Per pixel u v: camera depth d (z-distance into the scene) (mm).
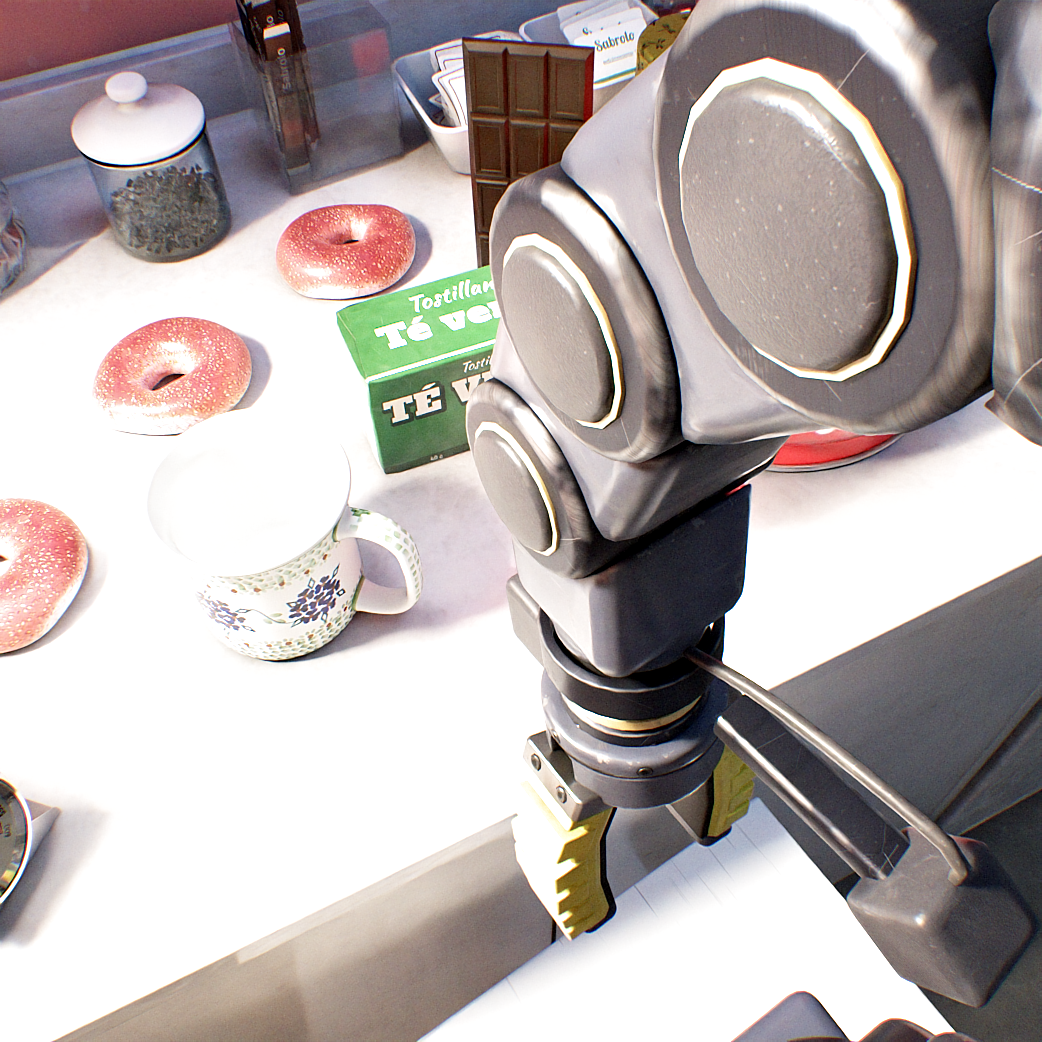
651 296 134
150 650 548
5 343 682
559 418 169
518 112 597
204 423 512
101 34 752
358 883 477
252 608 494
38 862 484
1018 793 1313
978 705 883
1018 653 811
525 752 289
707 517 211
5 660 546
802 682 549
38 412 646
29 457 625
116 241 740
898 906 205
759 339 109
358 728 521
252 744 517
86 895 475
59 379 662
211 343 641
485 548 583
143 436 634
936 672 740
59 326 690
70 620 559
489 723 522
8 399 653
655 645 228
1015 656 814
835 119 88
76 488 611
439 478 613
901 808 203
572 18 776
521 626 300
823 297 96
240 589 480
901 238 88
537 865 304
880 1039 336
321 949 574
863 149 87
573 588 219
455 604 562
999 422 633
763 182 96
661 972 620
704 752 268
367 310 584
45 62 749
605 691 243
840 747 213
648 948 628
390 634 552
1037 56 75
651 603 217
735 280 106
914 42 81
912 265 89
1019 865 1353
